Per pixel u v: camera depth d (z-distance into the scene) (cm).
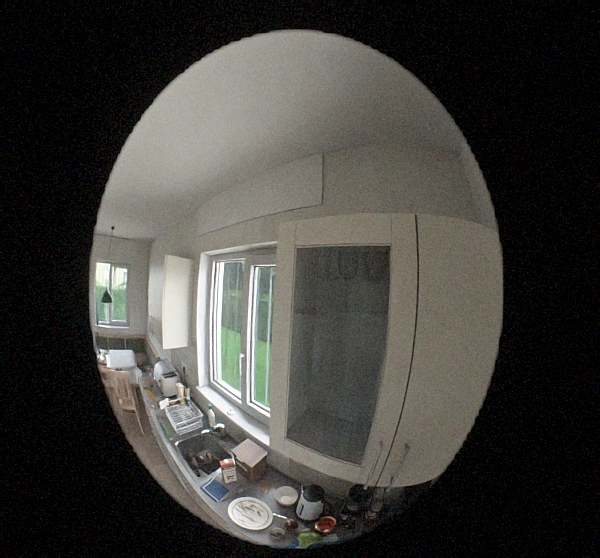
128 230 191.4
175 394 146.0
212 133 70.2
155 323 138.5
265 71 39.8
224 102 52.2
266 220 106.9
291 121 67.5
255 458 84.6
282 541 33.7
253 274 128.8
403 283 38.2
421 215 35.6
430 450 27.8
